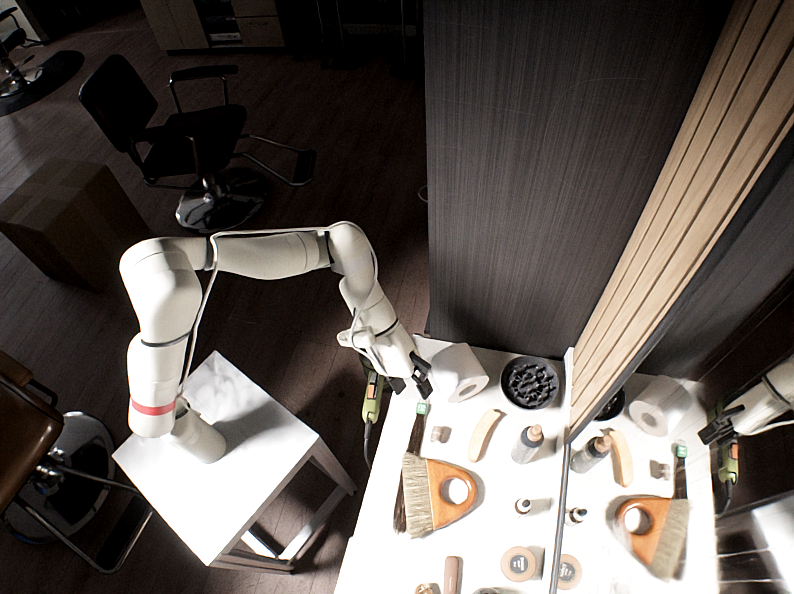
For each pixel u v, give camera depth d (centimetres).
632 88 50.6
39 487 161.2
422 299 216.4
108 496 164.9
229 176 273.6
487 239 79.2
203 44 379.9
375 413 98.6
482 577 80.2
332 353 201.6
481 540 84.4
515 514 84.6
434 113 61.0
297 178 240.7
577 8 44.8
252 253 65.3
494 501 88.8
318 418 183.9
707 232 42.1
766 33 33.5
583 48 48.4
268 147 295.3
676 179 52.1
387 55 348.3
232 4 342.7
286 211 256.9
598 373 75.9
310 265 72.4
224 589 145.0
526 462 91.6
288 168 280.2
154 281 52.5
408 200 256.7
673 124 52.7
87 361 203.8
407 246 236.4
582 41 47.7
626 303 66.5
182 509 99.2
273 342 206.3
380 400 102.1
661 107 51.4
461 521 86.8
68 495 161.1
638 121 53.9
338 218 251.1
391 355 84.2
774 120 31.3
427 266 227.9
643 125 54.2
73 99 370.8
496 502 88.6
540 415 99.2
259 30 359.3
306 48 362.5
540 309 92.3
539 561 81.1
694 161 47.0
